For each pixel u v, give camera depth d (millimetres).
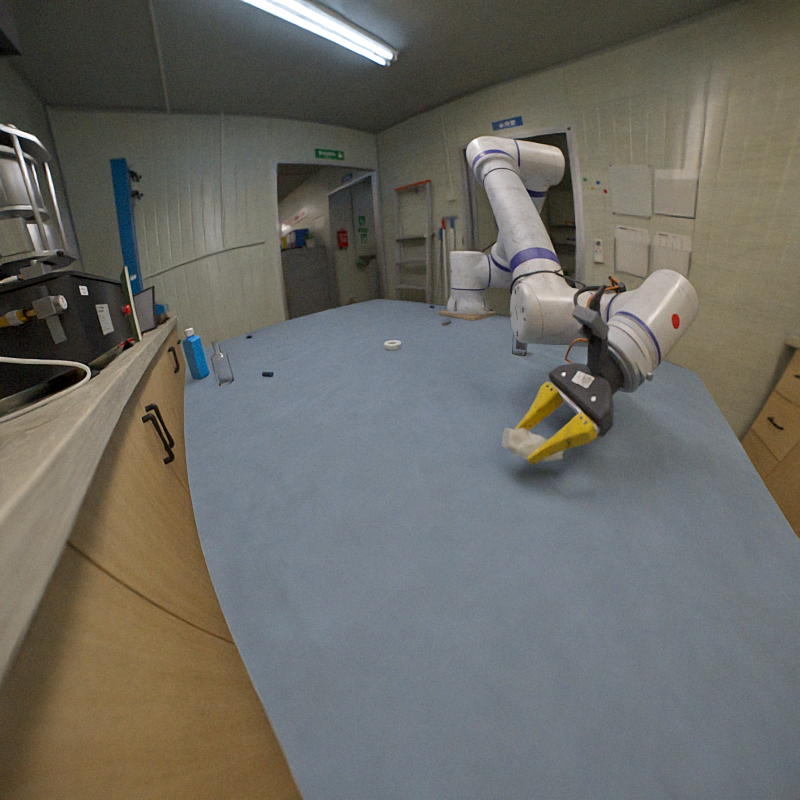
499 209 429
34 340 175
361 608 184
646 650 86
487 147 451
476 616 167
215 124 1013
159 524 250
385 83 1057
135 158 771
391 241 2515
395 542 255
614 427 375
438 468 356
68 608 55
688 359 920
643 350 217
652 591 125
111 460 190
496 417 453
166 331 855
